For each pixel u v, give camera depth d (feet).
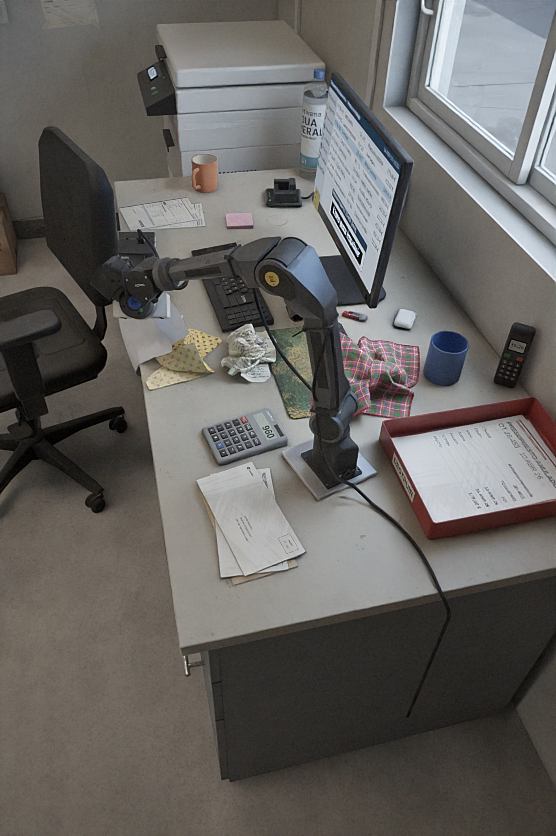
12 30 8.700
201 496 3.820
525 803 4.914
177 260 3.582
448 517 3.720
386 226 4.283
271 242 3.246
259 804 4.859
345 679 4.058
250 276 3.194
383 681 4.231
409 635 3.837
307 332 3.322
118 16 8.880
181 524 3.672
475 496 3.836
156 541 6.515
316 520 3.719
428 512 3.576
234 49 7.150
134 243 3.932
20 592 6.066
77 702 5.358
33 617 5.889
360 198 4.704
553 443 4.155
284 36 7.578
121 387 8.153
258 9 9.226
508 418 4.325
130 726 5.234
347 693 4.224
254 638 3.259
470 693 4.796
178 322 4.706
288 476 3.950
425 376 4.637
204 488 3.826
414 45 5.937
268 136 7.250
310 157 6.765
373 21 6.180
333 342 3.276
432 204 5.556
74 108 9.533
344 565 3.508
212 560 3.508
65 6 8.656
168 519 3.694
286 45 7.316
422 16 5.714
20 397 5.399
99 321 6.588
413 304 5.313
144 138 10.060
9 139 9.610
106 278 3.764
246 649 3.462
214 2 9.038
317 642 3.608
